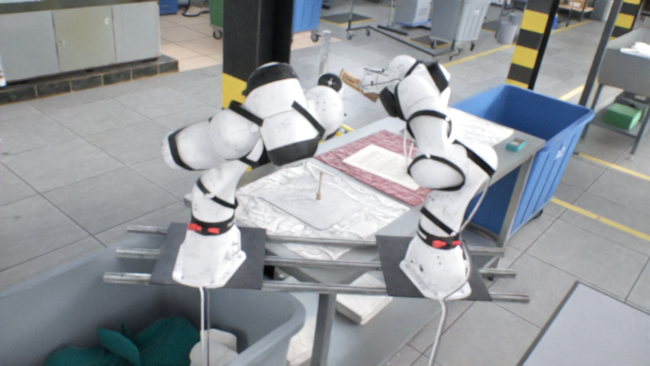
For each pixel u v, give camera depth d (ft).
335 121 3.906
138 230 5.379
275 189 6.457
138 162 12.645
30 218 10.277
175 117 15.140
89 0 15.514
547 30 15.539
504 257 10.832
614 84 15.479
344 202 6.364
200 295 6.014
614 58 15.165
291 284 4.910
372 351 7.254
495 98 11.900
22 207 10.564
